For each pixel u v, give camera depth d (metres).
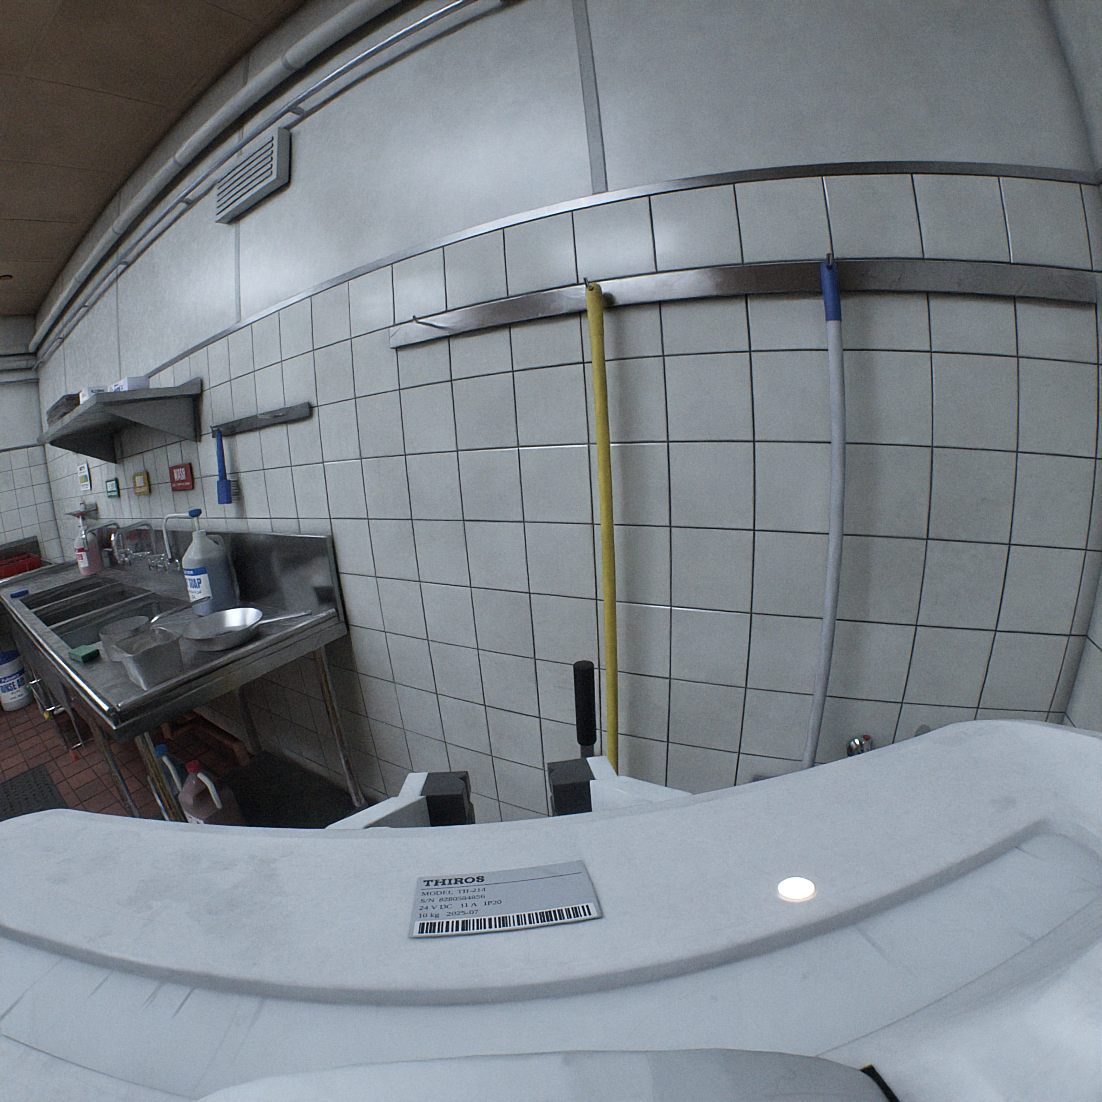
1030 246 0.534
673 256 0.823
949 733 0.078
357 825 0.089
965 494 0.698
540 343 0.983
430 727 1.410
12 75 0.738
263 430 1.450
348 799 1.598
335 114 1.053
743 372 0.827
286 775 1.715
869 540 0.796
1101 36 0.268
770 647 0.924
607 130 0.798
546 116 0.837
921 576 0.764
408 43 0.906
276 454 1.443
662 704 1.059
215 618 1.409
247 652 1.158
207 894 0.051
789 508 0.850
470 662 1.273
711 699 1.005
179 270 1.531
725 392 0.851
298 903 0.052
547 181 0.880
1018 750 0.063
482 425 1.090
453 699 1.335
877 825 0.057
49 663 1.194
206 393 1.574
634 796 0.097
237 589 1.690
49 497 3.103
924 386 0.690
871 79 0.562
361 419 1.245
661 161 0.776
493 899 0.054
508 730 1.274
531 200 0.906
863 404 0.747
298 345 1.296
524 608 1.157
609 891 0.054
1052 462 0.609
